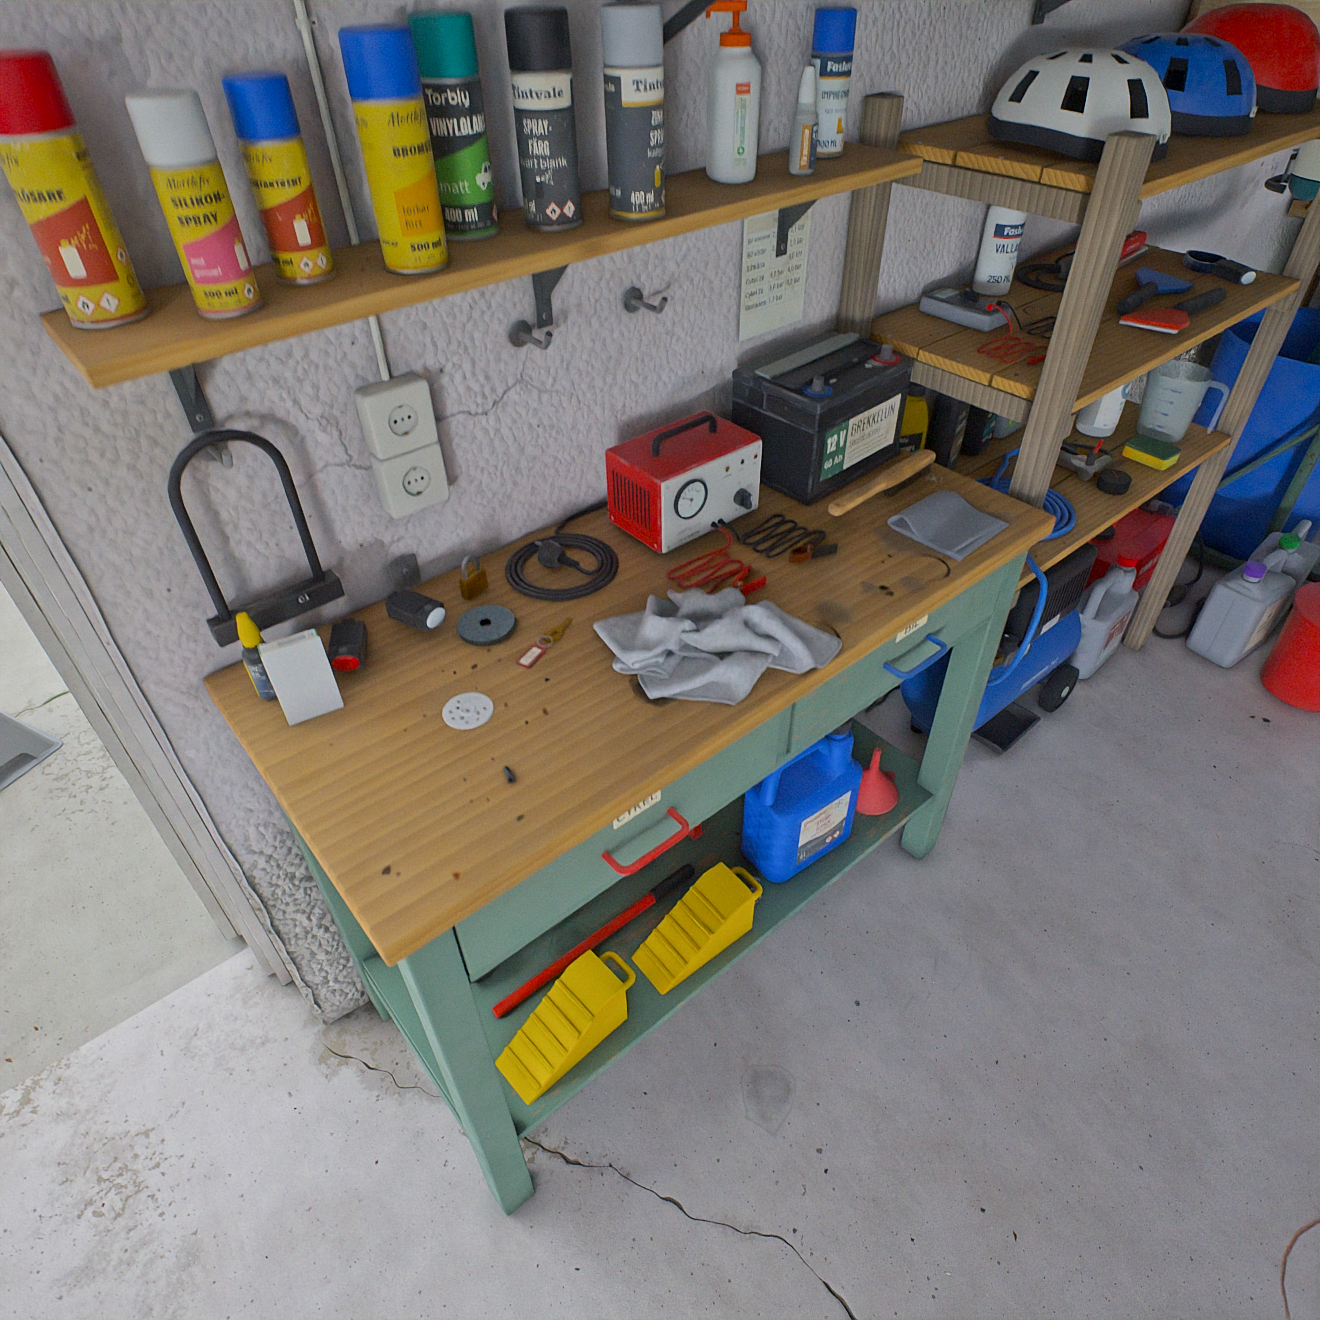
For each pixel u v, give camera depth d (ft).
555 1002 4.450
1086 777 6.733
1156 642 7.926
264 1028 5.319
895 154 4.089
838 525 4.400
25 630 8.292
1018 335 5.053
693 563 4.167
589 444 4.356
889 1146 4.768
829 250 4.781
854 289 4.905
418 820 3.025
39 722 7.349
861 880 6.060
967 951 5.643
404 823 3.016
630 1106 4.948
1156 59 4.437
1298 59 4.770
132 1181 4.685
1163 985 5.446
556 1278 4.332
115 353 2.393
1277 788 6.623
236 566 3.480
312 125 2.890
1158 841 6.271
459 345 3.629
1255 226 8.467
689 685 3.435
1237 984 5.442
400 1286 4.314
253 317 2.585
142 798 4.759
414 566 4.000
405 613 3.722
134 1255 4.425
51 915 5.934
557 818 3.023
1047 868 6.110
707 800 3.658
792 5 3.851
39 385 2.759
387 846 2.943
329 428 3.448
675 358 4.442
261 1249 4.440
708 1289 4.288
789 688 3.505
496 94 3.214
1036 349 4.895
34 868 6.226
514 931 3.196
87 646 3.677
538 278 3.681
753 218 4.292
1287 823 6.374
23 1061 5.181
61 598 3.515
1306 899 5.891
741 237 4.329
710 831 5.538
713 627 3.509
